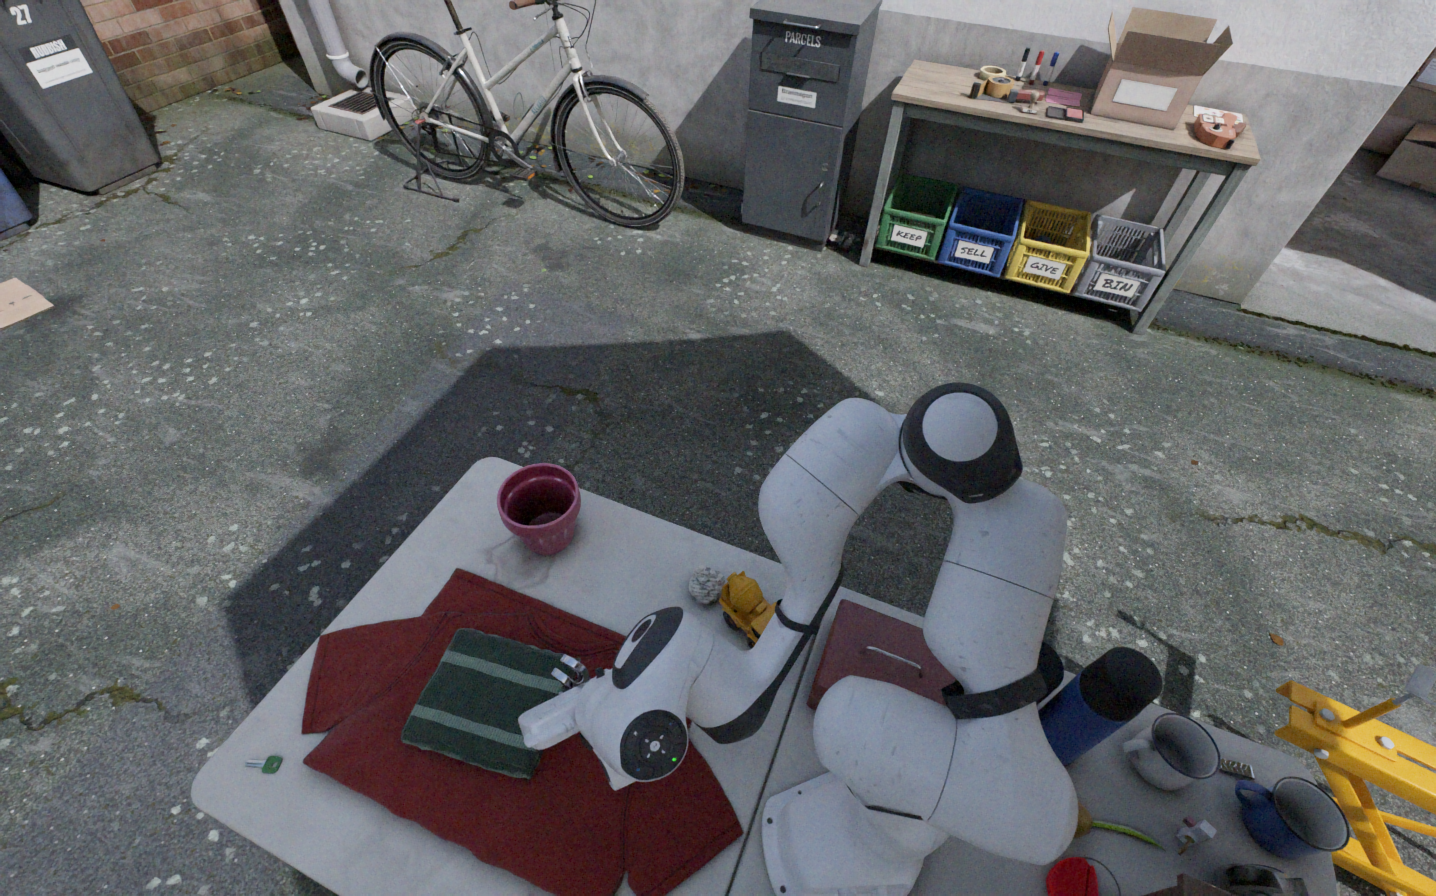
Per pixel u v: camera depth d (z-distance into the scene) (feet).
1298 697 4.302
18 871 4.739
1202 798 3.091
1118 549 6.906
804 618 2.400
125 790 5.112
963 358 8.959
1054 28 8.606
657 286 9.903
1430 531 7.178
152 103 13.586
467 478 4.265
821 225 10.255
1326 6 7.488
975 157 10.066
